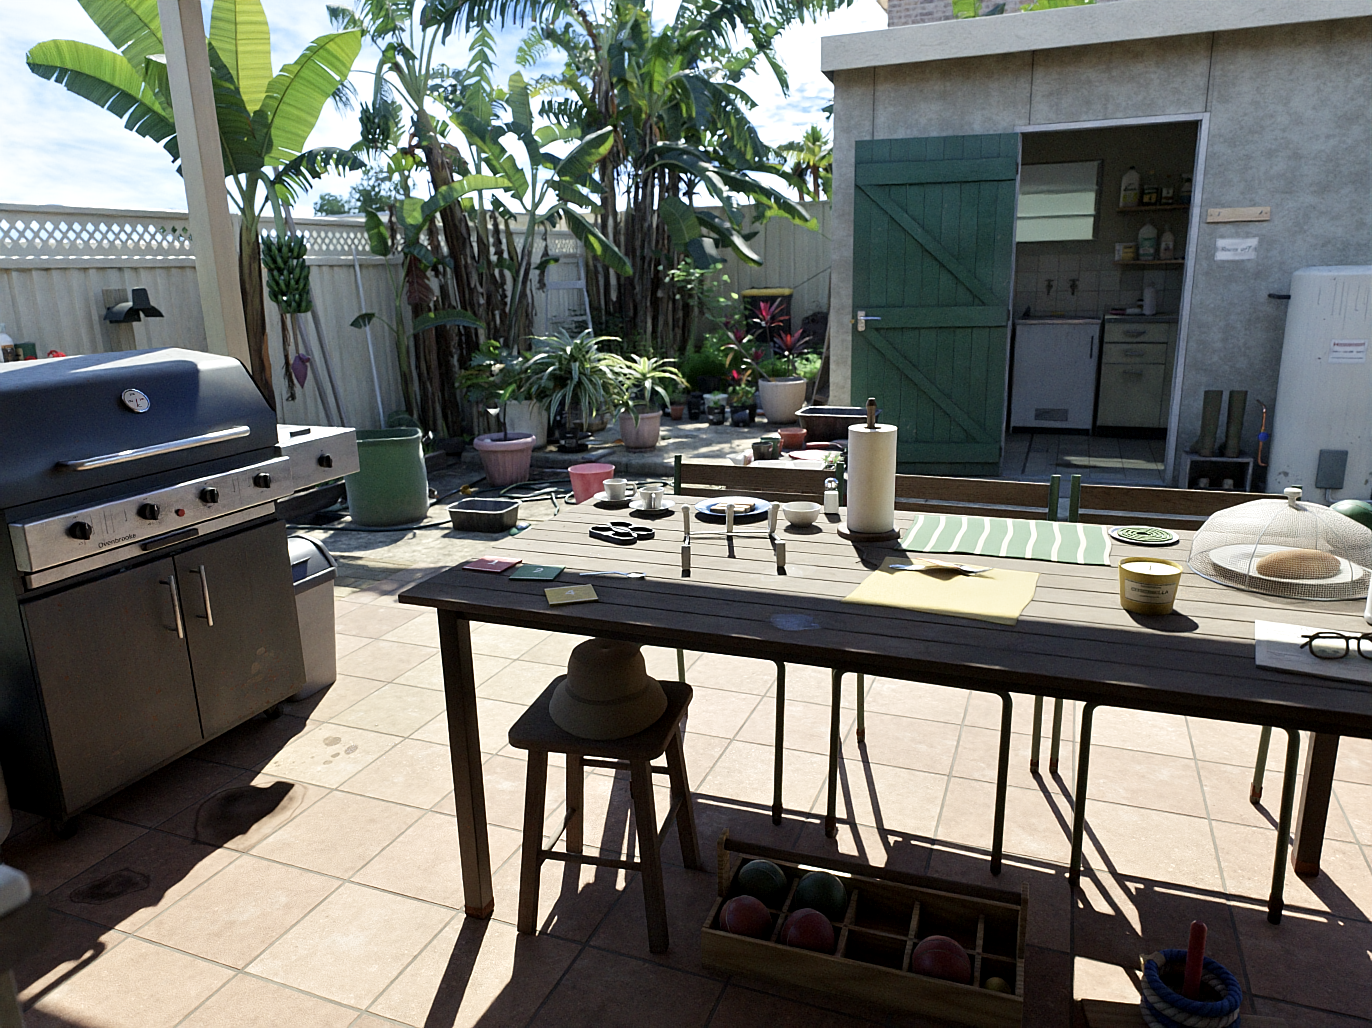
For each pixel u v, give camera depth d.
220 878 2.185
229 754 2.755
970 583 1.795
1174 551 1.958
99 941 1.987
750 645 1.567
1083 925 1.957
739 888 1.981
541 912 2.040
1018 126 5.504
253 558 2.721
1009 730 2.074
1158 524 2.291
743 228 12.237
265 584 2.769
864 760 2.629
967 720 2.840
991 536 2.091
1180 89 5.172
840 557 1.976
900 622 1.613
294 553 3.077
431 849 2.274
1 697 2.239
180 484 2.424
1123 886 2.075
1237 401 5.141
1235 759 2.583
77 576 2.256
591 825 2.355
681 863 2.196
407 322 7.948
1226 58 5.063
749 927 1.838
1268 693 1.318
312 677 3.122
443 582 1.886
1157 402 6.952
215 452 2.569
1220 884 2.073
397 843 2.302
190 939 1.986
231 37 5.369
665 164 10.155
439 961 1.903
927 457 6.012
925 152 5.594
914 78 5.652
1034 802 2.404
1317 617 1.586
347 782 2.586
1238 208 5.187
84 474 2.229
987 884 2.093
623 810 2.417
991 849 2.219
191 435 2.495
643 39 10.261
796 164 12.853
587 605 1.735
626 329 10.533
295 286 5.654
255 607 2.740
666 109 11.119
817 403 7.348
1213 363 5.425
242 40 5.413
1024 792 2.450
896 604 1.694
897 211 5.684
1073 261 7.453
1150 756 2.610
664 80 9.901
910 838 2.268
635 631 1.644
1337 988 1.772
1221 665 1.409
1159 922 1.960
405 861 2.231
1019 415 7.405
